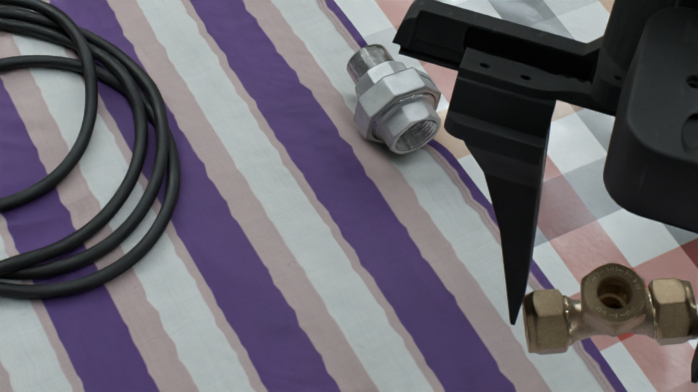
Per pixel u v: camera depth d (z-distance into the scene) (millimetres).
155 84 817
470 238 783
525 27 431
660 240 797
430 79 807
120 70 816
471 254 777
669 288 457
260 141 811
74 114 810
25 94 815
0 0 850
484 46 431
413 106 789
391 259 769
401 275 763
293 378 718
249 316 738
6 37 841
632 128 322
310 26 871
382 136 799
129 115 813
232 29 863
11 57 822
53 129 801
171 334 727
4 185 774
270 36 862
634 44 399
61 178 775
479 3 899
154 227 758
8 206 759
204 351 722
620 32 405
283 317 740
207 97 827
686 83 332
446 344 739
